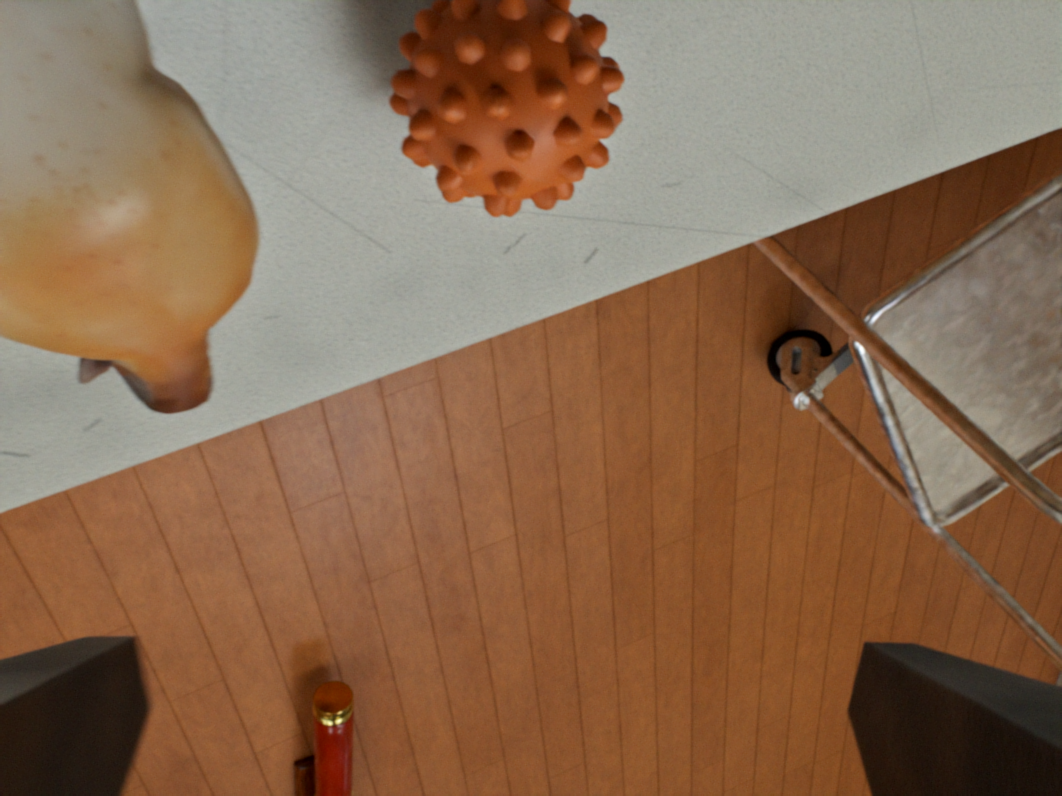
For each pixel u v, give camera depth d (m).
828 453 2.095
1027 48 0.439
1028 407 1.525
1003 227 1.275
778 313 1.822
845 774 2.910
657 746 2.467
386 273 0.381
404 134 0.354
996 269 1.330
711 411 1.897
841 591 2.396
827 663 2.550
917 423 1.449
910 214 1.808
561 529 1.921
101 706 0.123
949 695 0.109
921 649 0.130
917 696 0.118
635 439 1.862
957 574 2.542
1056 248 1.350
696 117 0.395
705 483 2.004
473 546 1.857
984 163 1.807
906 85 0.425
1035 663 2.956
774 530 2.172
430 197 0.371
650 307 1.702
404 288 0.388
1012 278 1.352
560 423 1.770
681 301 1.720
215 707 1.834
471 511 1.806
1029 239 1.322
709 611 2.246
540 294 0.413
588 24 0.312
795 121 0.414
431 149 0.316
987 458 1.146
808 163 0.428
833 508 2.206
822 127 0.421
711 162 0.409
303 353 0.387
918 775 0.118
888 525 2.317
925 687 0.115
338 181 0.355
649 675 2.294
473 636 1.995
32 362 0.350
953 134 0.450
